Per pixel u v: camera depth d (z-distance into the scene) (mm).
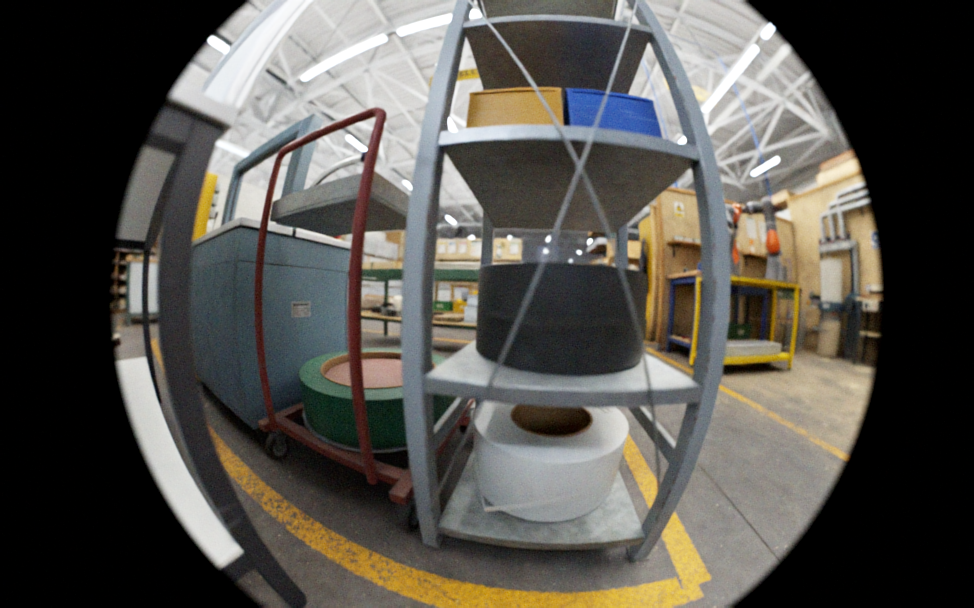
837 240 1121
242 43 216
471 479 542
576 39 360
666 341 2503
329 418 504
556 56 428
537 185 505
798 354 1557
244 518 127
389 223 625
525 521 397
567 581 280
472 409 951
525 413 669
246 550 101
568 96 414
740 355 1427
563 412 668
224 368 519
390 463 676
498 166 429
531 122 429
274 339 639
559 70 478
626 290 306
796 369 1157
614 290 383
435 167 357
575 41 367
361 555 300
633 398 311
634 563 289
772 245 1334
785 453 408
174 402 94
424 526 373
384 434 536
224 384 527
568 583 275
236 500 129
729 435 683
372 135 389
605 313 381
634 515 368
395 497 392
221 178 3216
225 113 114
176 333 109
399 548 351
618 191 480
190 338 127
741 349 1425
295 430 515
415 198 359
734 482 420
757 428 647
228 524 100
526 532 365
